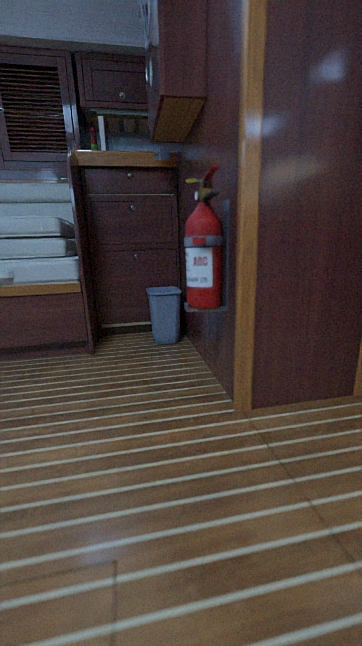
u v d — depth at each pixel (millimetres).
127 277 1530
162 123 1057
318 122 660
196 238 741
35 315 1228
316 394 869
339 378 869
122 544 467
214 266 784
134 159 1361
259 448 676
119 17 1413
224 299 872
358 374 866
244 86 611
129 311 1580
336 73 639
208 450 675
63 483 594
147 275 1547
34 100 1741
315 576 412
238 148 691
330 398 882
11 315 1210
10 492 576
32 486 589
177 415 821
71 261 1223
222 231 785
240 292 733
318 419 779
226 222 801
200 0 817
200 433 738
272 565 428
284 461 633
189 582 410
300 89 634
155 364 1189
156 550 456
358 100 664
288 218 707
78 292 1233
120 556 449
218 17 748
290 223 712
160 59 837
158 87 889
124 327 1630
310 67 626
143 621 369
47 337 1262
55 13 1368
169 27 821
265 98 626
